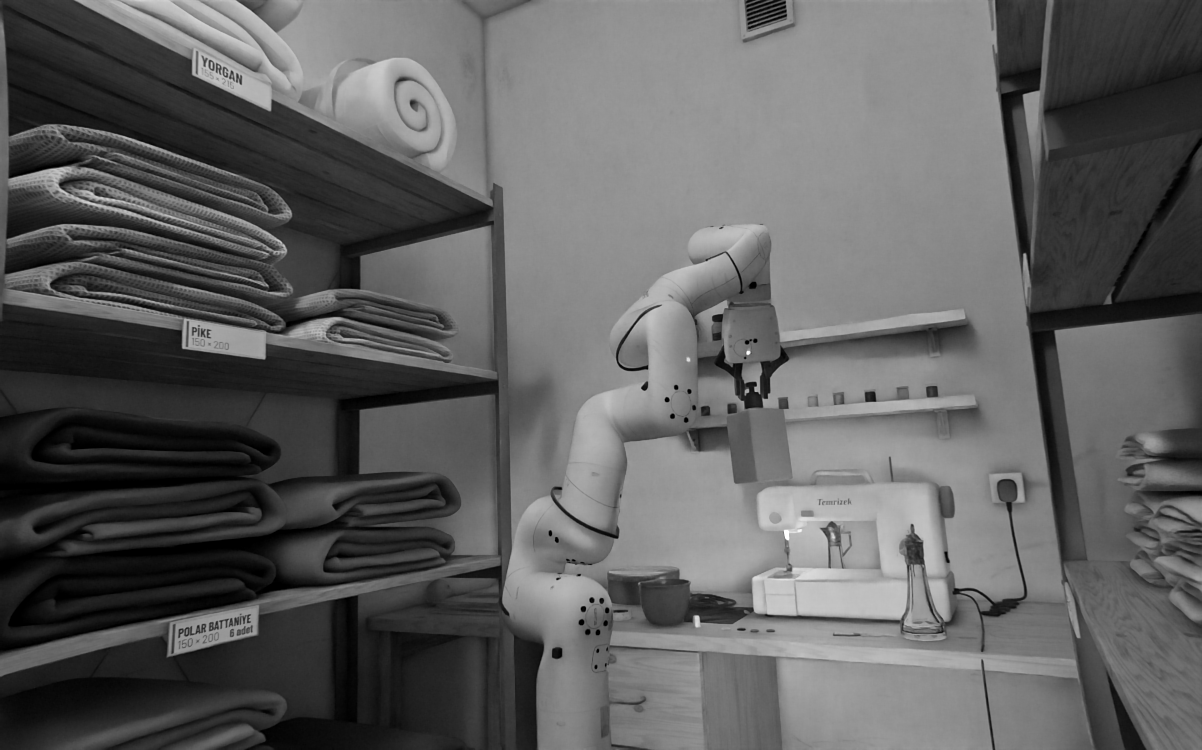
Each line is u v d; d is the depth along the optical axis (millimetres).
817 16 2093
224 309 1143
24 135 970
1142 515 923
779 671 1938
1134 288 1056
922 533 1548
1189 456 868
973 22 1900
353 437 1889
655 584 1696
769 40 2151
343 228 1821
